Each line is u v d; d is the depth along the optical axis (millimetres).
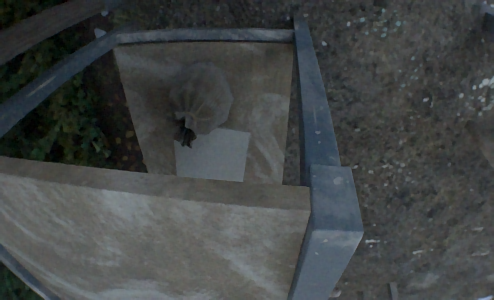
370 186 1280
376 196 1319
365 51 880
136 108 901
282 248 245
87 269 364
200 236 249
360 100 1004
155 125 939
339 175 238
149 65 793
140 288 371
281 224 222
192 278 314
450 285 1929
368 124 1065
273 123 878
